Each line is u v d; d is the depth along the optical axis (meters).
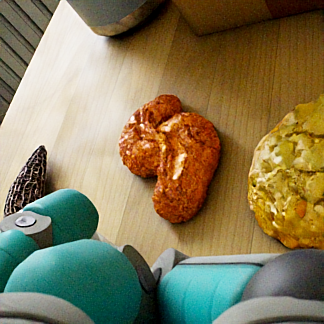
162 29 0.388
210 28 0.348
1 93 1.826
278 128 0.261
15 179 0.346
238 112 0.299
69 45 0.450
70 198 0.204
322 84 0.278
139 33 0.401
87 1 0.376
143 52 0.383
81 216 0.203
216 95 0.316
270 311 0.065
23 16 1.459
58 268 0.096
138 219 0.293
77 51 0.436
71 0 0.383
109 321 0.097
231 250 0.250
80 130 0.369
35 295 0.071
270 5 0.317
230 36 0.341
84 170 0.342
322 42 0.295
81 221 0.202
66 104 0.398
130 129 0.314
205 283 0.101
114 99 0.369
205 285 0.100
